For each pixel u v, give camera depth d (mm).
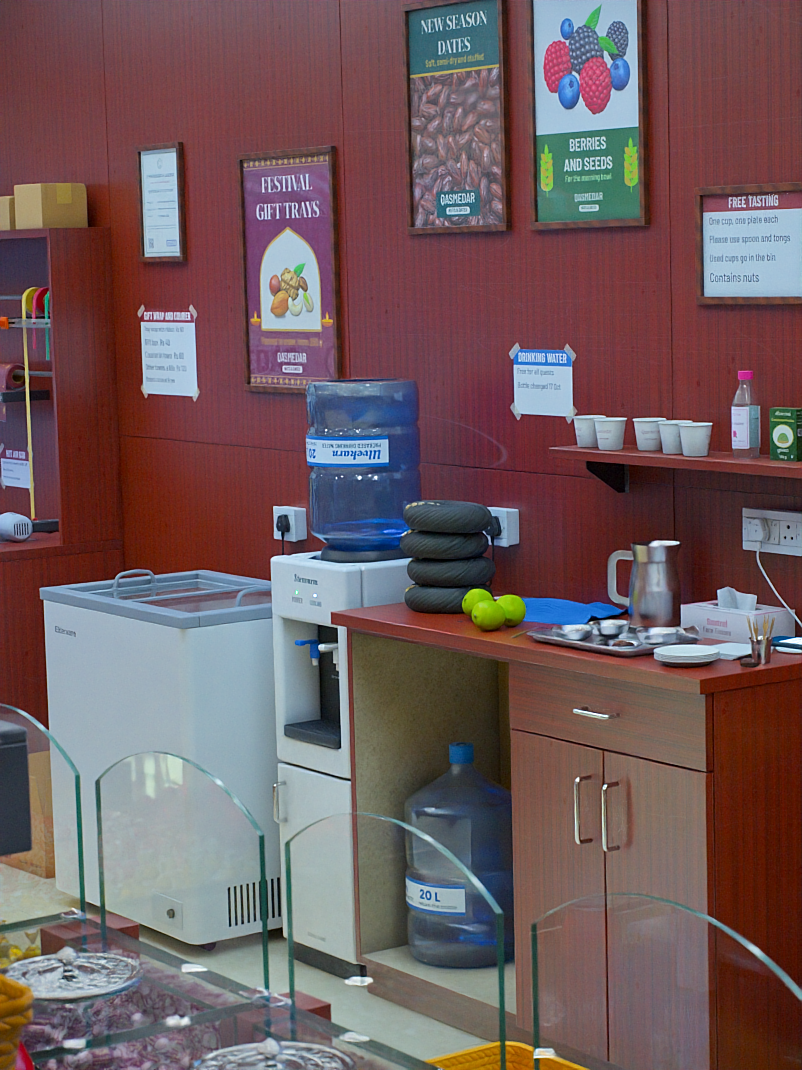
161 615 5959
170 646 5936
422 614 5478
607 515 5466
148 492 7138
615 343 5392
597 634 5067
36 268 7542
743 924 4687
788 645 4832
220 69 6614
